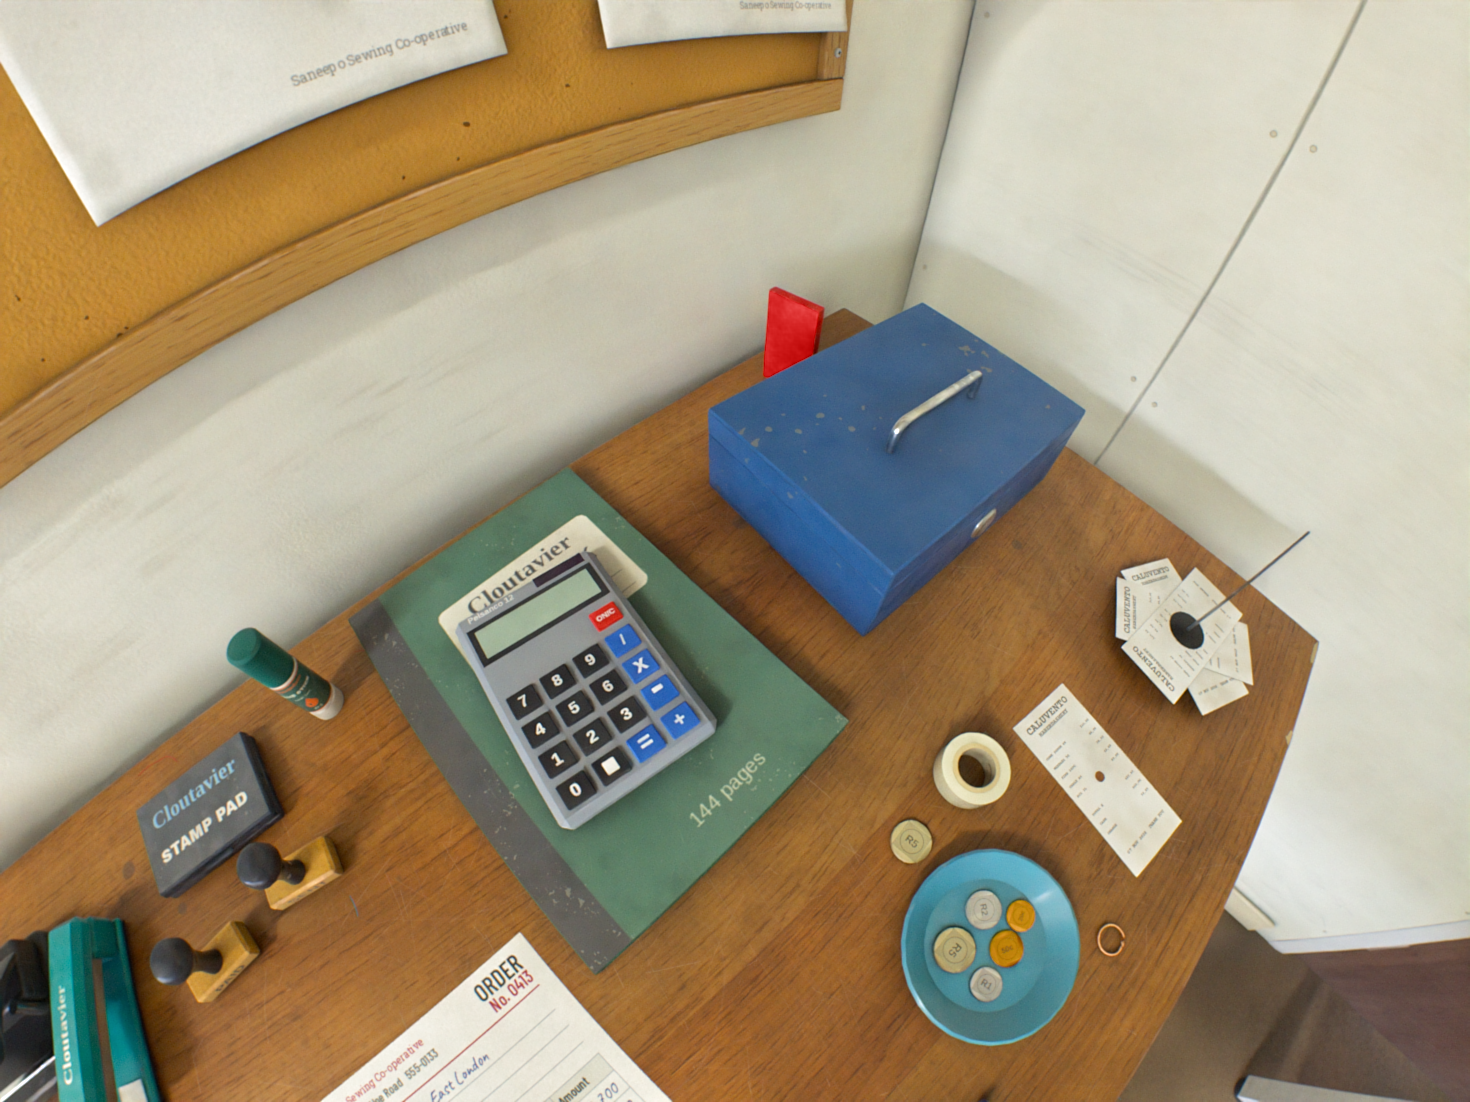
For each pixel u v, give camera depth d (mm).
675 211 417
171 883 267
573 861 304
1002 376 447
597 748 323
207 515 297
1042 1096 240
